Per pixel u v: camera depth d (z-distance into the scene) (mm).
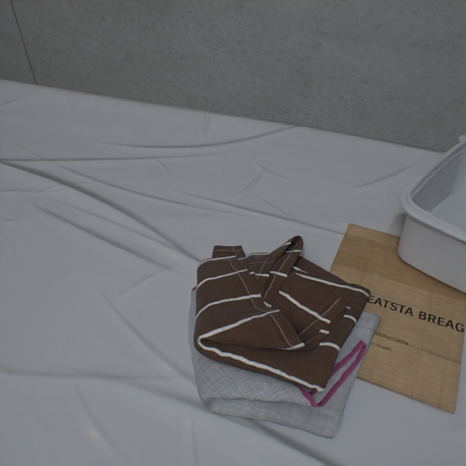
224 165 602
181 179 582
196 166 602
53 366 392
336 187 564
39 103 708
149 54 1145
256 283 416
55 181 579
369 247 485
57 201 553
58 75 1295
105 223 523
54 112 694
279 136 634
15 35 1262
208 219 526
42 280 463
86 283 459
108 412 362
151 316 429
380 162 598
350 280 452
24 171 595
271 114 1125
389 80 971
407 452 338
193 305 424
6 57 1324
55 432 351
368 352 393
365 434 348
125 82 1225
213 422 354
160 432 351
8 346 407
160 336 413
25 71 1331
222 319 369
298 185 568
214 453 339
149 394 372
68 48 1224
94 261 481
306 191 560
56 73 1293
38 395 373
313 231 509
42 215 534
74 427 354
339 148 614
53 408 365
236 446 342
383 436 347
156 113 678
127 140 647
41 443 345
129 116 678
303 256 483
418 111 990
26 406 366
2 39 1287
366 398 369
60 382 381
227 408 352
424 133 1015
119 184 576
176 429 352
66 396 372
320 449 340
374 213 531
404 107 995
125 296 446
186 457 337
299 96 1068
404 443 343
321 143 621
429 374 378
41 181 580
